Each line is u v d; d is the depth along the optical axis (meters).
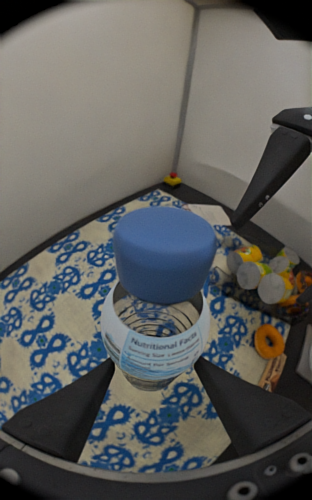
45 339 0.315
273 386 0.249
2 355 0.256
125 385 0.278
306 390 0.227
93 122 0.377
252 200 0.075
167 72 0.371
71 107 0.294
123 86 0.337
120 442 0.186
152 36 0.206
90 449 0.161
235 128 0.491
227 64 0.296
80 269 0.457
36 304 0.368
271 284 0.326
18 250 0.442
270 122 0.375
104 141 0.455
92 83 0.272
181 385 0.284
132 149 0.565
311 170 0.365
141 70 0.317
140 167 0.664
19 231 0.412
